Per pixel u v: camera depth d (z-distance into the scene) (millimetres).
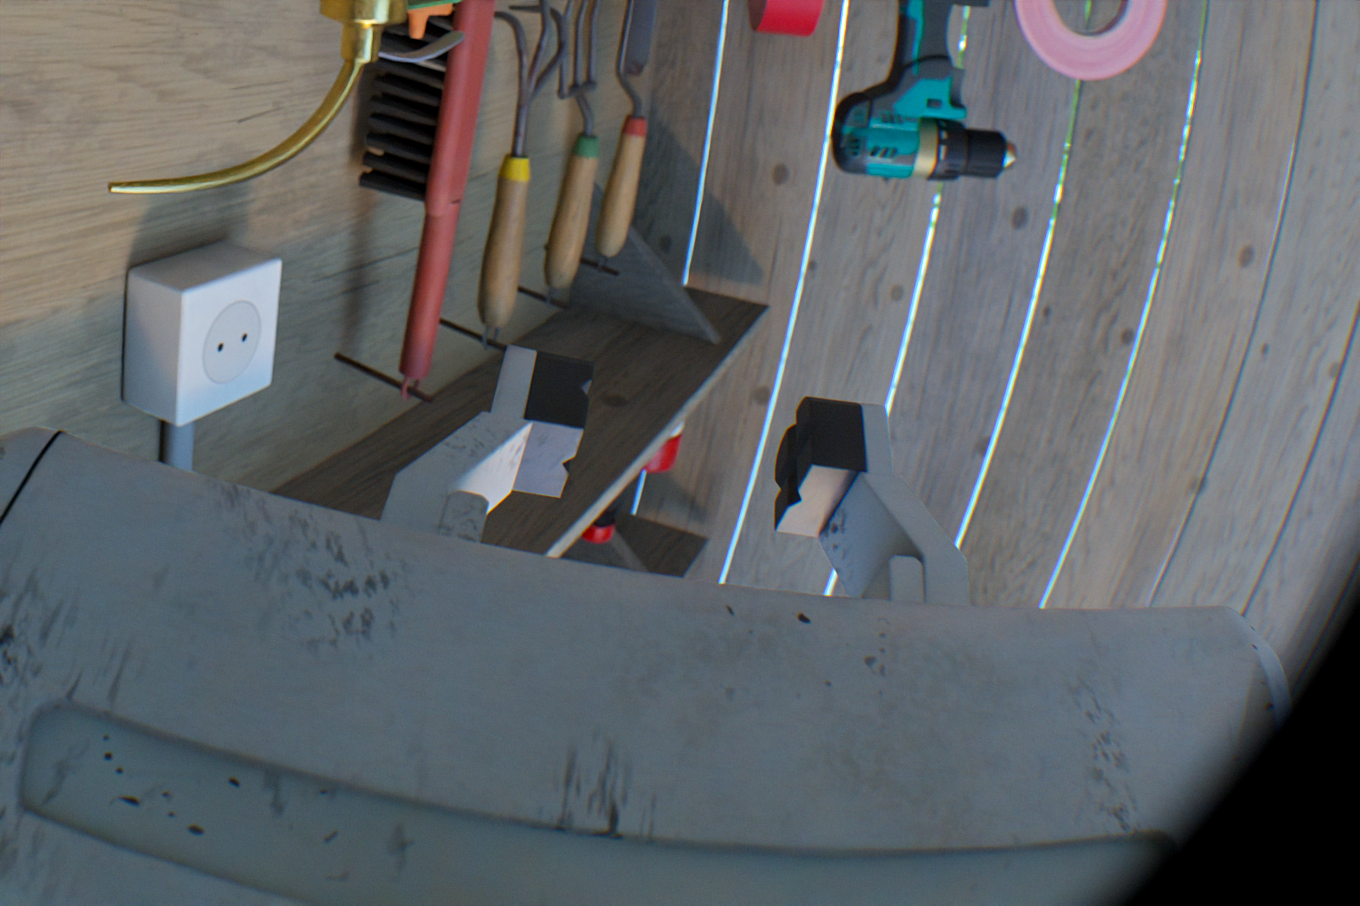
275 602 119
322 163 748
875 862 81
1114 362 917
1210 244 847
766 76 1198
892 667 102
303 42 714
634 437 849
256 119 686
